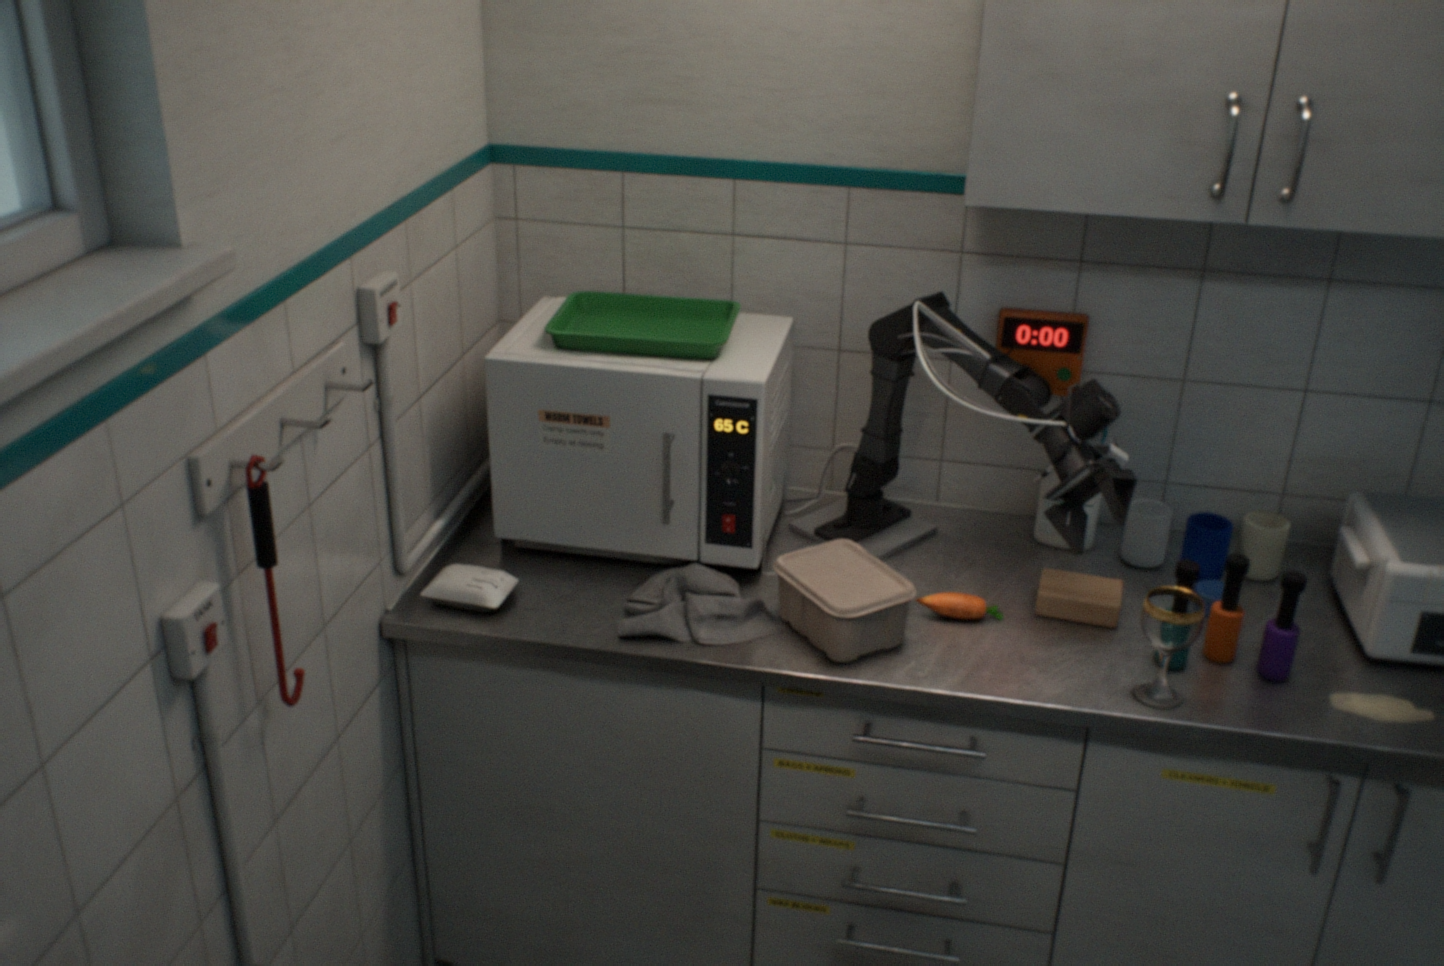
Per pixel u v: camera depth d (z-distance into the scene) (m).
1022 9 1.955
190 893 1.748
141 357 1.539
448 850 2.472
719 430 2.241
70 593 1.445
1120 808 2.156
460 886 2.504
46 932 1.465
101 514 1.483
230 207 1.687
